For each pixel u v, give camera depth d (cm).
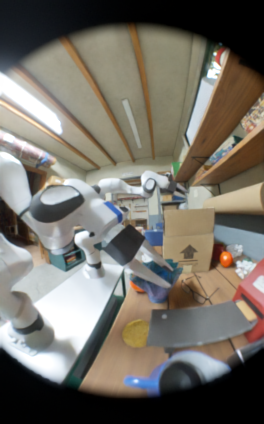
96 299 36.7
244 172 33.4
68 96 53.3
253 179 27.4
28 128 69.9
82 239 52.7
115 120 110.6
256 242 25.8
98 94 59.3
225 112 20.7
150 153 222.8
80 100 65.4
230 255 30.0
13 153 67.6
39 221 10.3
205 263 34.9
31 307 10.5
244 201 26.4
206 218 35.7
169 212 41.4
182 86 47.7
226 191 56.2
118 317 18.0
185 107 75.4
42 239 13.5
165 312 14.3
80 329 16.8
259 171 21.9
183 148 137.6
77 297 35.4
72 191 15.9
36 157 103.6
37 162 118.0
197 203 121.0
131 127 130.2
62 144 135.4
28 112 45.4
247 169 30.1
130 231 21.3
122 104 84.6
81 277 55.7
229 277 23.6
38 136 97.1
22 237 294.1
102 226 17.1
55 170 176.1
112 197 274.4
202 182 66.4
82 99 64.7
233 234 48.3
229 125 27.5
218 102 17.4
